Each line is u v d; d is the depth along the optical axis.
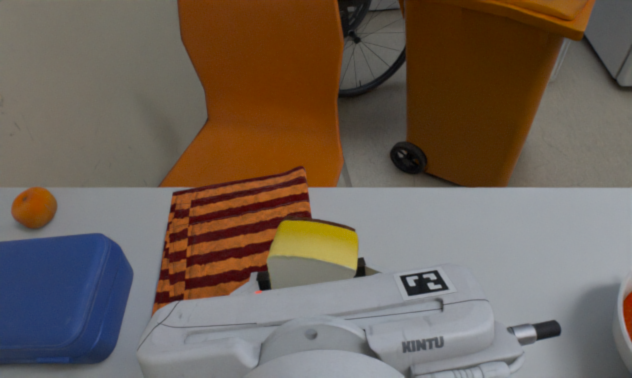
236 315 0.222
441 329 0.183
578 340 0.337
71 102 0.913
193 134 1.553
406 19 1.000
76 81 0.926
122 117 1.114
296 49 0.828
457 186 1.365
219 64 0.924
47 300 0.368
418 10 0.948
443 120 1.172
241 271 0.427
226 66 0.922
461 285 0.217
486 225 0.432
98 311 0.375
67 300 0.364
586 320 0.347
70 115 0.911
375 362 0.144
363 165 1.495
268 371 0.139
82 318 0.355
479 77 0.988
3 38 0.723
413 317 0.200
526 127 1.024
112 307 0.400
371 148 1.545
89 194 0.566
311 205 0.489
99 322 0.373
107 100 1.046
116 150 1.091
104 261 0.399
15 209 0.507
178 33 1.412
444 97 1.106
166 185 0.942
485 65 0.952
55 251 0.408
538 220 0.425
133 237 0.500
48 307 0.362
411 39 1.028
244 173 0.933
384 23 2.153
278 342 0.185
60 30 0.865
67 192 0.578
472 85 1.019
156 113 1.291
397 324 0.193
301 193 0.483
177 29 1.404
